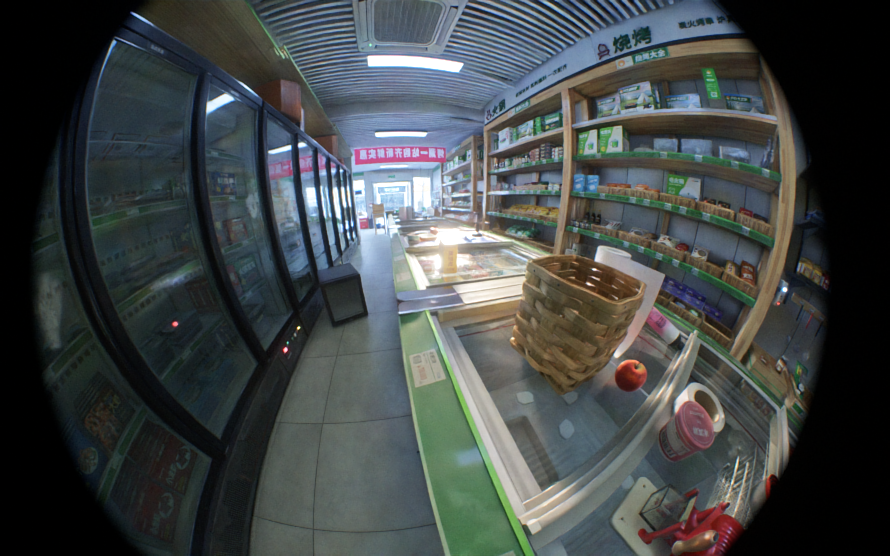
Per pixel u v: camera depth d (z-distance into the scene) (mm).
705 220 430
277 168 1255
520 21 631
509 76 1594
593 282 323
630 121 736
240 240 883
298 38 651
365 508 457
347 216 3796
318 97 1854
